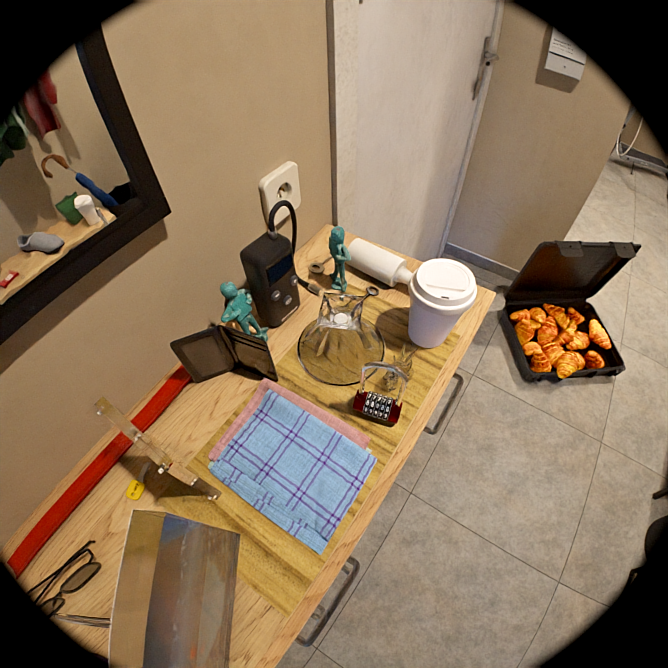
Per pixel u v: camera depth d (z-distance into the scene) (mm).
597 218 2141
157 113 326
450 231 1848
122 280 389
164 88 317
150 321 454
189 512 406
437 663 919
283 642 326
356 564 437
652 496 1134
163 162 361
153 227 391
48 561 368
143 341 459
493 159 1440
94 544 384
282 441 442
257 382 509
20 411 343
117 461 446
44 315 326
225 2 311
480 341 1603
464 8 754
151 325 459
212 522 399
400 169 912
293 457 429
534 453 1288
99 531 393
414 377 502
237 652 320
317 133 557
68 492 418
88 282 353
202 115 370
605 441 1290
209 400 495
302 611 344
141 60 282
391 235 1100
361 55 540
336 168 632
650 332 1586
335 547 381
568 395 1420
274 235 462
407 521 1179
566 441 1305
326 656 952
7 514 369
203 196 431
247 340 439
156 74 302
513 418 1377
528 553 1086
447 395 1452
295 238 553
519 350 1473
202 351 464
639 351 1525
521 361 1479
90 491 423
